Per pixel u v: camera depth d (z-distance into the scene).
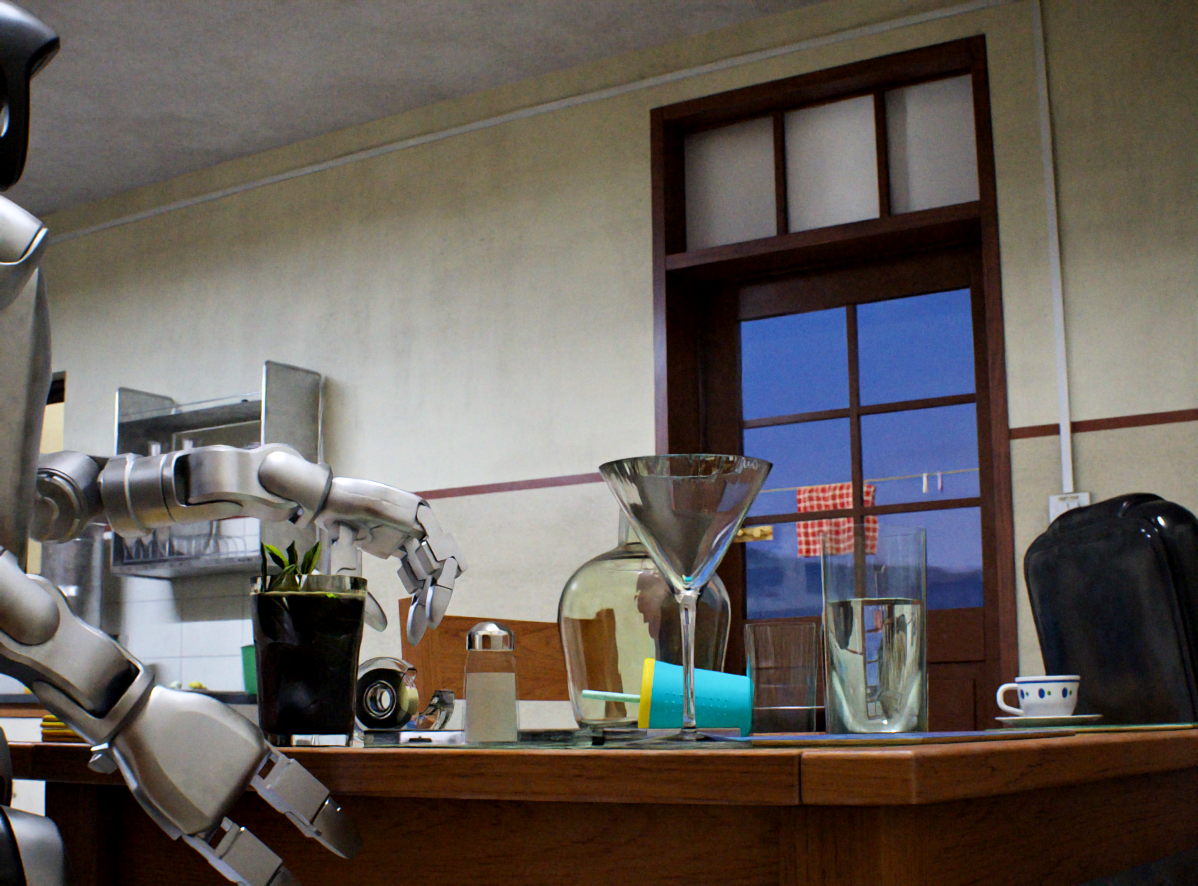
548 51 5.001
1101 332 4.094
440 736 1.230
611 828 1.051
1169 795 1.497
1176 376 3.974
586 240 5.009
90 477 1.372
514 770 1.025
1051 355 4.160
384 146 5.501
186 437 5.877
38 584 1.020
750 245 4.684
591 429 4.914
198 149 5.806
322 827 1.082
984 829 1.111
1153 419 3.994
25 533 1.160
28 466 1.158
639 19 4.771
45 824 1.079
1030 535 4.134
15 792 5.299
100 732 1.015
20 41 1.225
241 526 5.656
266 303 5.735
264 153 5.840
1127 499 2.370
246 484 1.350
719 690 1.583
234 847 1.034
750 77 4.759
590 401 4.928
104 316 6.219
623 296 4.909
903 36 4.500
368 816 1.162
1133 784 1.404
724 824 1.007
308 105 5.413
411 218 5.410
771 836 0.988
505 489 5.061
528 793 1.018
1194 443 3.930
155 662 5.816
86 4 4.578
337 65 5.082
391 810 1.151
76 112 5.411
